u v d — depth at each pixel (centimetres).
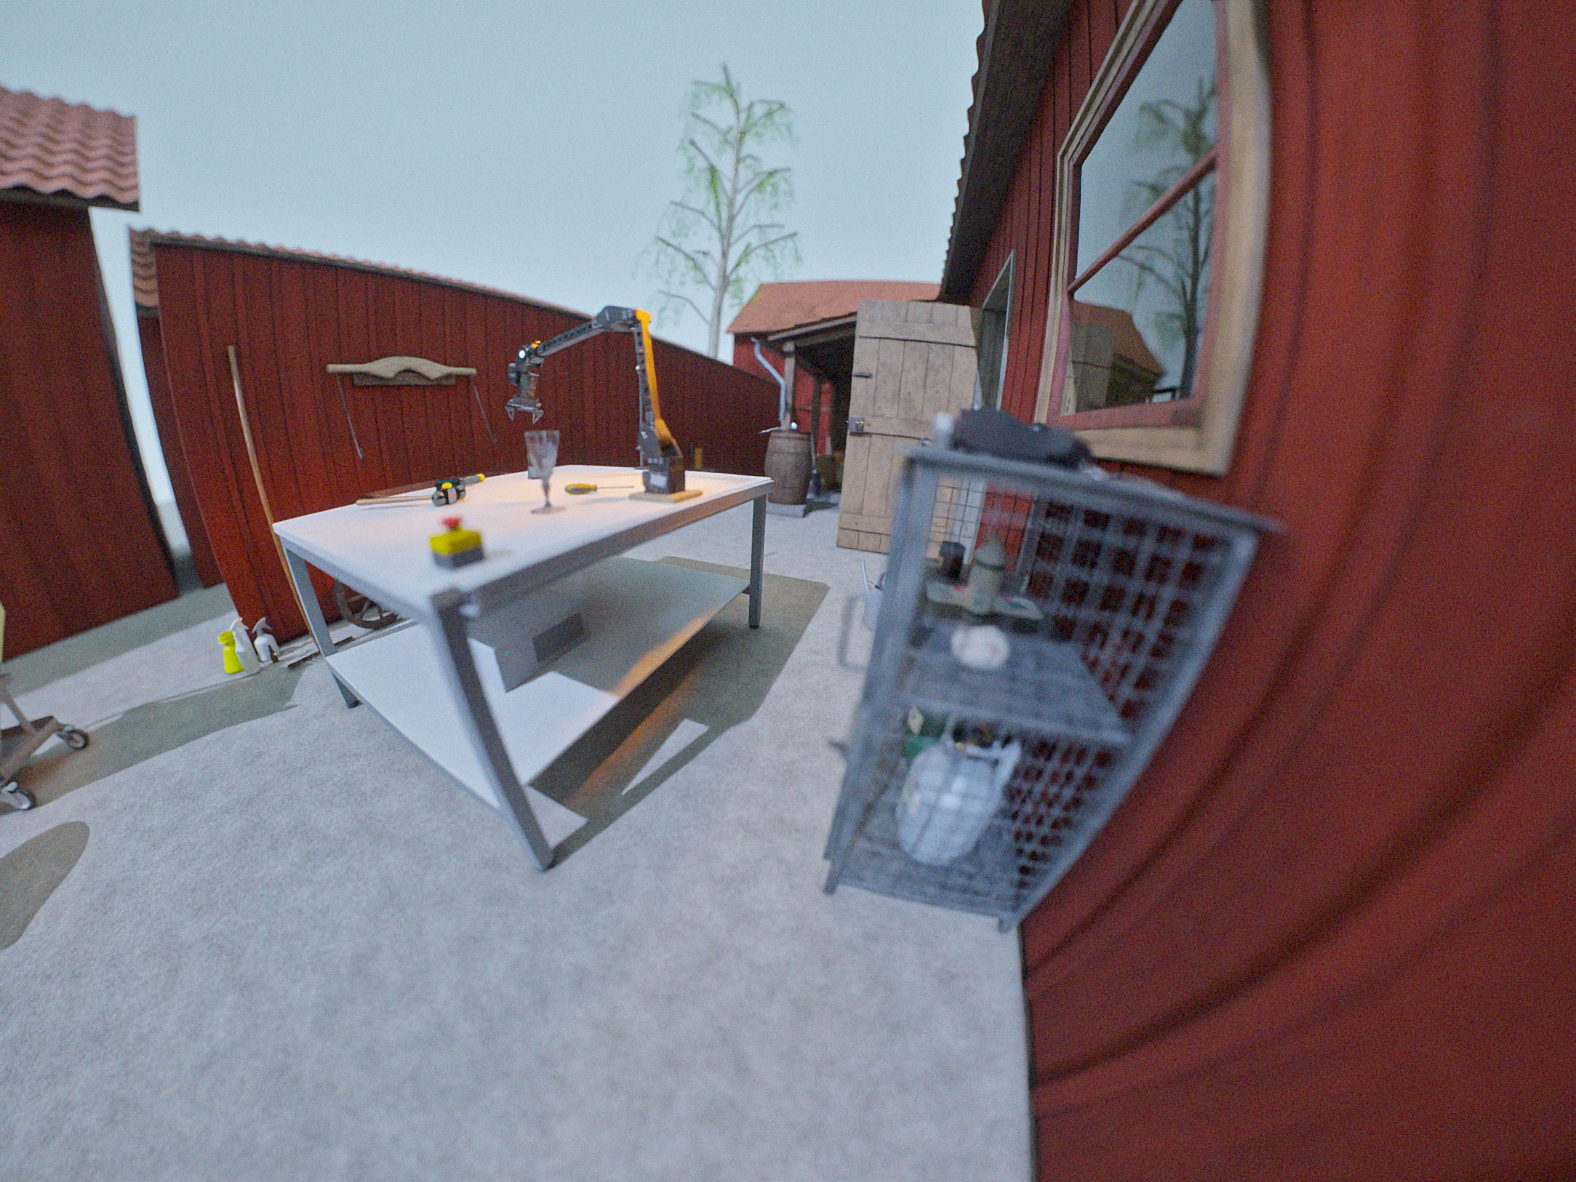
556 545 67.3
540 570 61.4
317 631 96.1
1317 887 16.1
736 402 607.4
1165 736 43.7
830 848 74.6
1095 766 55.1
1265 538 30.7
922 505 44.0
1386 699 14.9
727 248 633.0
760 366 966.0
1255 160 21.5
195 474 88.1
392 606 53.8
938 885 70.7
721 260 641.5
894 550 49.7
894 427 286.2
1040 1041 41.9
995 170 151.4
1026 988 52.3
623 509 96.5
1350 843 14.7
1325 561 22.5
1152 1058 22.6
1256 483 31.7
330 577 155.1
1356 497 19.1
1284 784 23.0
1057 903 56.4
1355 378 17.9
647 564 203.2
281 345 107.6
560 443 301.6
